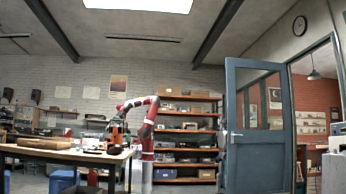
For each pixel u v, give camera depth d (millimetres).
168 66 5232
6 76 4706
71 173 3049
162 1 3230
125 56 5051
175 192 3619
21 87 4702
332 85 5738
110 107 4868
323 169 1012
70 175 2872
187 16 3326
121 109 2155
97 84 4944
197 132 4915
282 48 3081
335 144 1443
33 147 1232
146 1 3199
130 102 2381
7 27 3487
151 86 5079
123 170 4597
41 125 4579
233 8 2719
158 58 5130
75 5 3009
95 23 3563
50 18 3289
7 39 3981
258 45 3881
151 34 3965
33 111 4326
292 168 2677
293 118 2839
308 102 5490
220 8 3051
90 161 1133
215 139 4974
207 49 4067
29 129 4240
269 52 3477
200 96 4634
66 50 4222
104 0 3129
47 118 4635
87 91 4875
